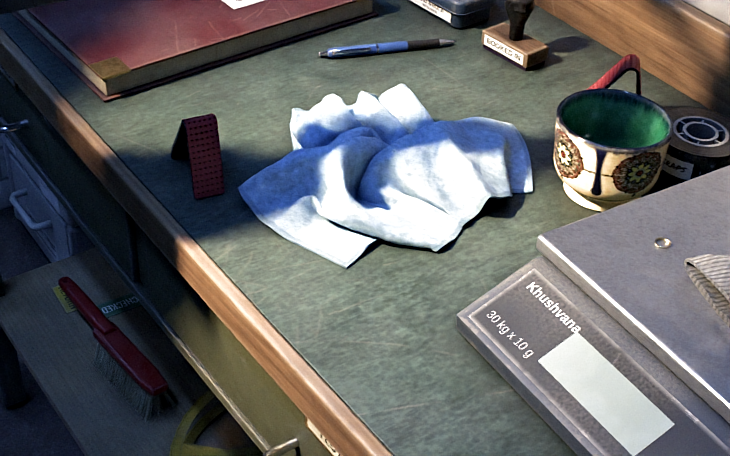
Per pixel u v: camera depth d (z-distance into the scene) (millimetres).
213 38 1146
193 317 1038
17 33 1202
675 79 1148
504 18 1256
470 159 977
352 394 807
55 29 1154
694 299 801
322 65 1164
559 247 842
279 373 850
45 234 2222
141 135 1055
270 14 1189
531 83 1149
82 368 1746
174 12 1188
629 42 1185
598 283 811
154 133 1058
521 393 798
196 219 959
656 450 730
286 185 971
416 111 1025
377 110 1026
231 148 1042
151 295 1117
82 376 1732
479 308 842
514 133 1057
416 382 818
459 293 895
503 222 968
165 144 1045
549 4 1267
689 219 874
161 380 1648
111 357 1713
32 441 1955
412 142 990
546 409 775
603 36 1214
